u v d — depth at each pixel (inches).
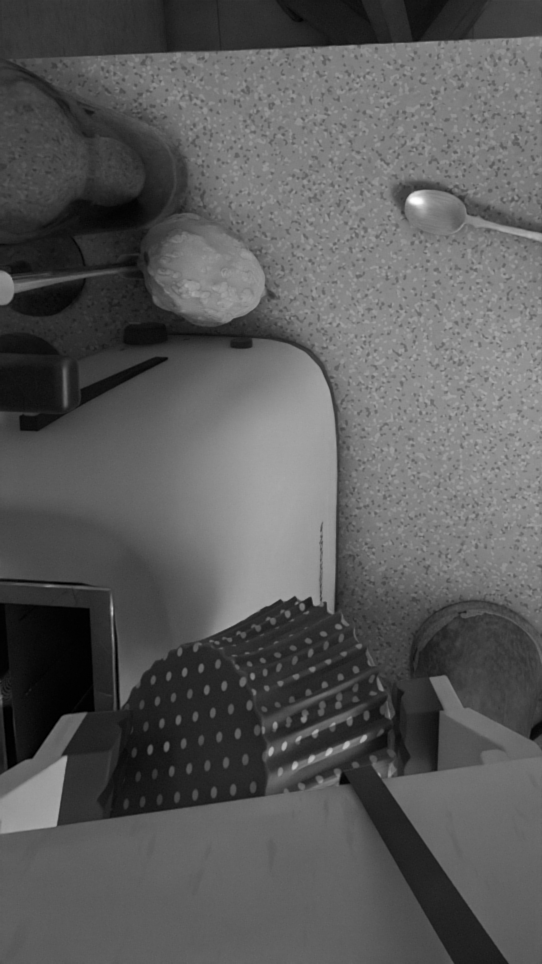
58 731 4.42
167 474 7.15
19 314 14.10
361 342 13.63
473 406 13.68
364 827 3.17
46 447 7.24
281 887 2.78
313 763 4.52
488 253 13.13
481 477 13.92
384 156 12.97
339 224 13.26
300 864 2.92
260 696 4.52
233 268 11.47
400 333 13.54
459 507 14.07
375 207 13.15
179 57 12.95
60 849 2.94
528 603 14.31
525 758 4.24
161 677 5.03
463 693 12.57
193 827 3.12
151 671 5.12
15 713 7.03
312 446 11.33
